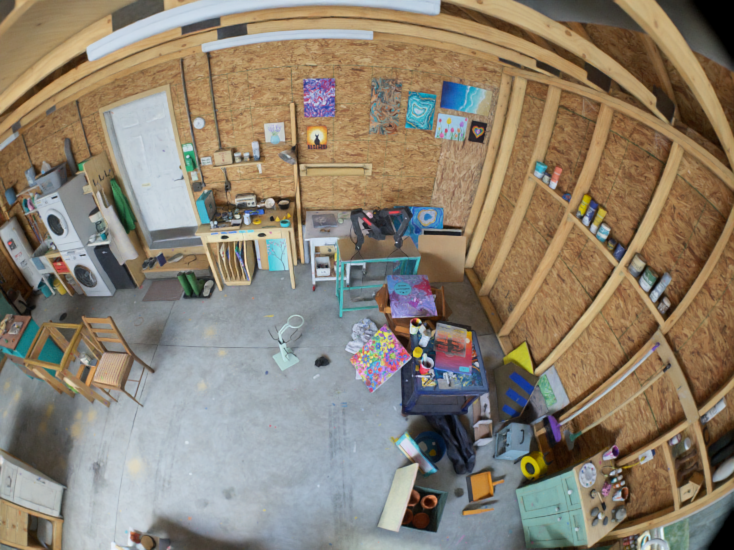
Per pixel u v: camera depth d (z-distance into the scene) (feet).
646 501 1.857
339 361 8.826
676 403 2.126
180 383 7.972
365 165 9.544
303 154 9.205
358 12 3.033
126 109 7.265
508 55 4.600
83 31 1.336
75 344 6.189
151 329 9.484
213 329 9.638
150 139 8.330
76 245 8.487
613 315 4.446
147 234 11.185
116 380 6.243
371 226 8.025
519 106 6.892
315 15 3.057
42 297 10.431
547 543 3.231
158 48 4.193
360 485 6.015
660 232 2.914
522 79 6.187
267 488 5.887
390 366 7.844
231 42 4.467
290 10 2.959
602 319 4.817
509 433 5.951
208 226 9.243
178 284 11.298
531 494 4.558
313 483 6.055
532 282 7.312
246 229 9.025
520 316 8.466
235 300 10.697
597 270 5.005
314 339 9.443
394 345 7.962
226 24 2.991
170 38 2.948
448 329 7.226
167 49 4.277
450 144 8.991
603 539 2.312
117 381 6.239
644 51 1.329
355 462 6.487
